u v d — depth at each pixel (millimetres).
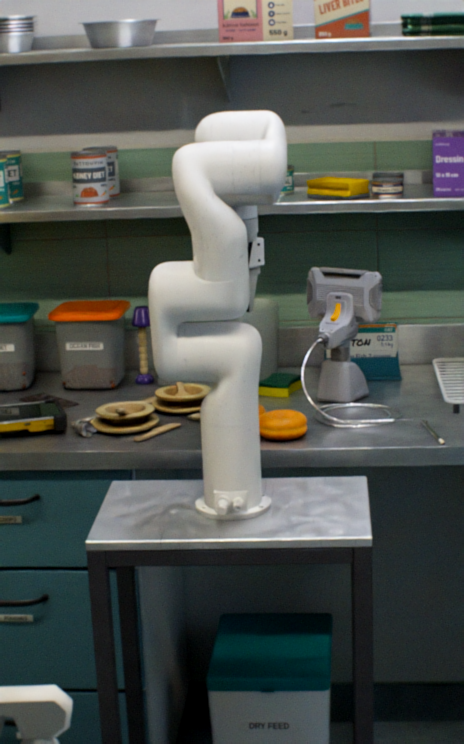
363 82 2985
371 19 2847
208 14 2976
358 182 2812
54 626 2696
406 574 3235
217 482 2276
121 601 2515
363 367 2985
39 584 2676
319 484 2425
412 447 2524
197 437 2638
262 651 2959
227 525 2248
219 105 3023
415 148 3012
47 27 3010
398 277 3086
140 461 2574
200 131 2236
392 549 3222
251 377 2236
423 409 2758
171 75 3015
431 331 3086
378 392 2895
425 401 2814
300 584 3263
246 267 2177
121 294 3148
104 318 2939
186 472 3216
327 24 2801
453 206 2771
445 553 3214
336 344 2782
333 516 2268
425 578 3234
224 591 3283
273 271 3106
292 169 2923
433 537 3207
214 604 3294
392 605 3257
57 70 3032
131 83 3026
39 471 2617
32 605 2657
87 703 2733
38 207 2896
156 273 2186
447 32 2739
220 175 2130
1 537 2657
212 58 2999
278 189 2151
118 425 2694
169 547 2195
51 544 2652
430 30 2729
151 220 3099
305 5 2954
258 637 3028
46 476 2618
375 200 2786
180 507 2339
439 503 3185
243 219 2575
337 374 2814
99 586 2220
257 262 2637
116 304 3031
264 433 2592
